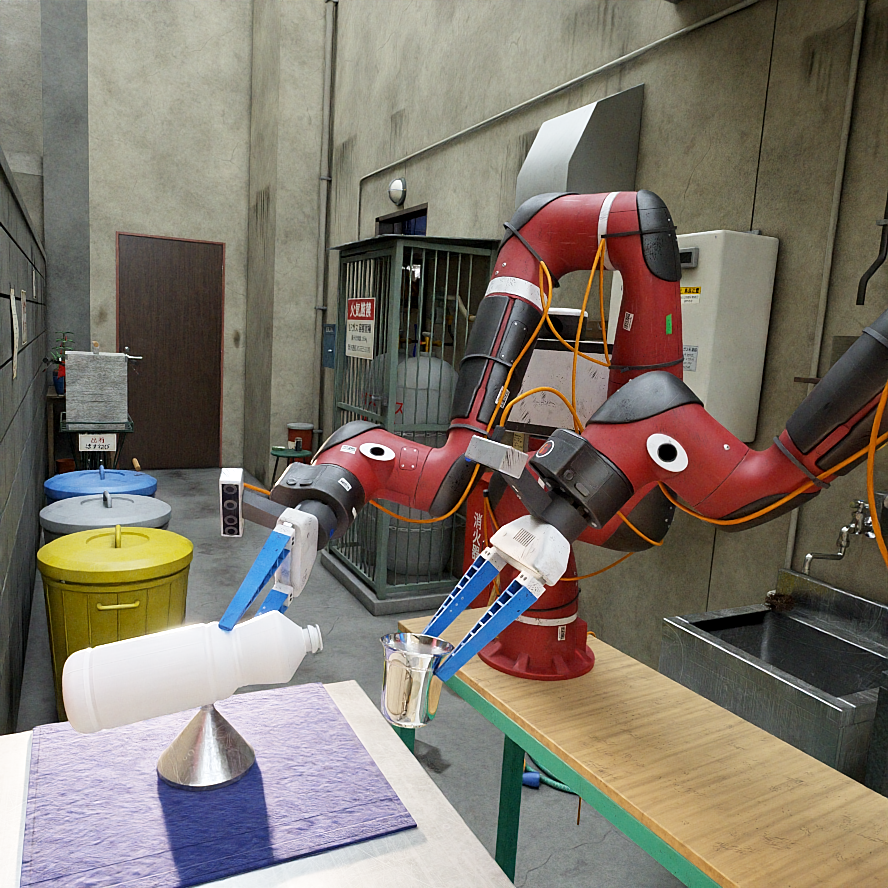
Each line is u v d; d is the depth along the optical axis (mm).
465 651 726
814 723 1585
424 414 3647
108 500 2951
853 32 1975
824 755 1565
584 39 2999
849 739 1553
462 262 3949
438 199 4196
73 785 904
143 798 887
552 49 3197
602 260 995
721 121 2377
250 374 6763
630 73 2757
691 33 2486
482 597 3425
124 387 4071
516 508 1179
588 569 3016
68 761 951
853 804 950
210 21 6367
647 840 906
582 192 2649
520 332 1014
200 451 6896
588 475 758
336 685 1204
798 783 989
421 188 4396
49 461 5639
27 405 3341
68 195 6111
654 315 990
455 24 3989
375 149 5044
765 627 2101
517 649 1279
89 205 6188
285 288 5990
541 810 2206
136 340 6508
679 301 1015
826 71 2046
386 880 784
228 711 1096
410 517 3657
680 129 2536
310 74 5814
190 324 6682
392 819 877
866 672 1856
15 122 7637
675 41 2552
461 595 802
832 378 701
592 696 1196
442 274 4162
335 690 1188
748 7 2277
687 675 1911
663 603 2635
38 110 7707
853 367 682
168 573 2426
